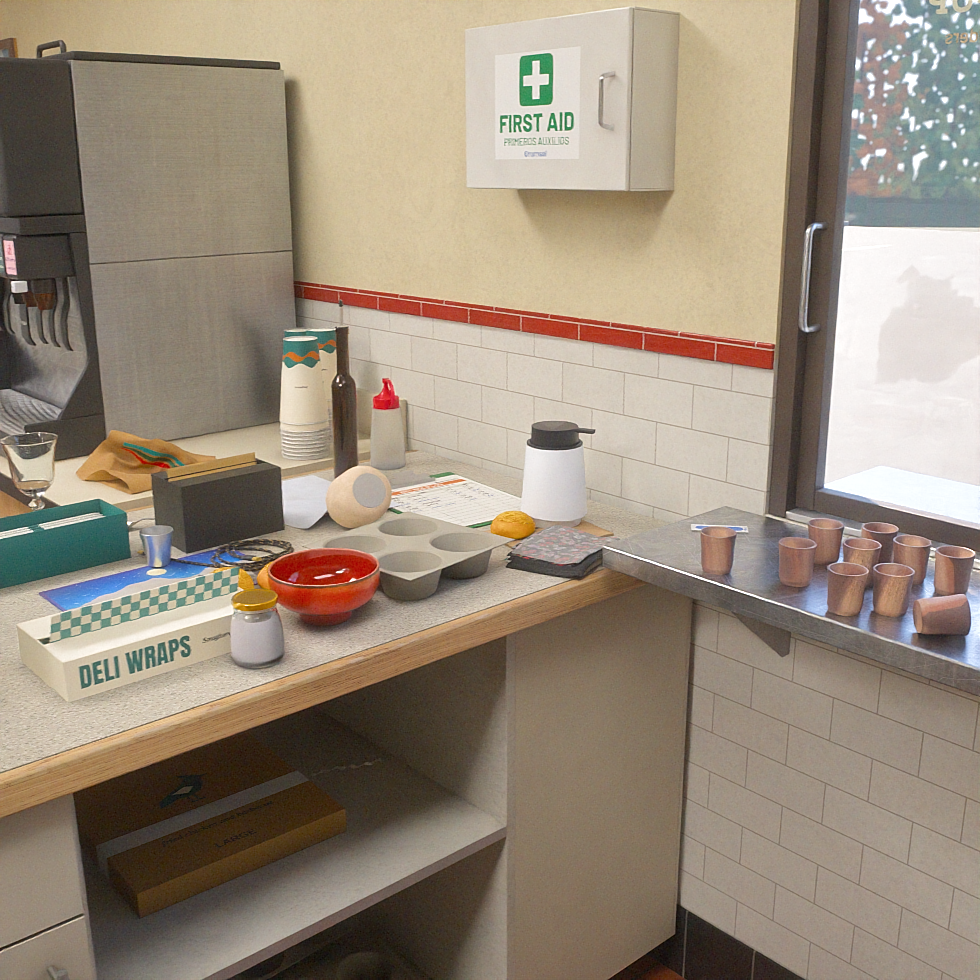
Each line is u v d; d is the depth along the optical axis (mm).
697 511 1902
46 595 1607
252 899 1545
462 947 1876
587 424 2059
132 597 1377
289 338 2346
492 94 1917
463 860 1825
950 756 1627
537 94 1838
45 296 2292
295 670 1371
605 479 2051
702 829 2030
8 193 2179
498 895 1769
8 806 1135
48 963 1223
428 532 1794
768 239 1698
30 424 2303
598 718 1815
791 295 1693
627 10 1669
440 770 1826
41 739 1206
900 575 1413
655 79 1732
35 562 1665
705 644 1943
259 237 2560
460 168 2189
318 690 1371
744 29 1660
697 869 2058
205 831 1635
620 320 1952
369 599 1499
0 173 2168
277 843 1625
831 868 1827
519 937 1796
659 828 1997
